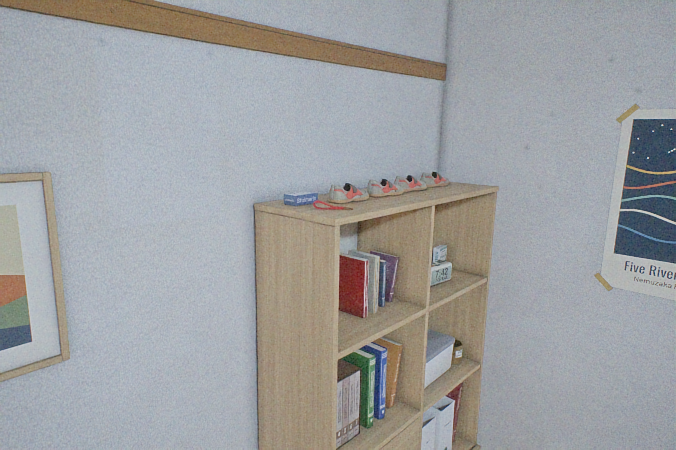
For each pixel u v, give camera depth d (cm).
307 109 140.5
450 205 188.0
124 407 111.5
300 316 123.3
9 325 91.0
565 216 171.1
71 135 94.4
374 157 168.2
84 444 105.9
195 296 121.1
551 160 171.6
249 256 132.3
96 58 95.8
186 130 112.4
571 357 176.9
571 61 163.0
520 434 195.0
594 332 170.4
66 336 97.8
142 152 105.4
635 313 161.0
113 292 105.3
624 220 159.0
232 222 126.2
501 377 196.9
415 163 188.6
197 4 110.0
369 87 160.3
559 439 184.6
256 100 126.2
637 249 157.7
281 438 136.3
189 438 126.6
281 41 128.4
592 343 171.4
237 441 139.5
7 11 84.4
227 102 119.6
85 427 105.4
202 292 122.5
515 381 193.0
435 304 153.8
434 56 187.2
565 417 181.7
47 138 91.5
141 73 102.7
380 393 150.0
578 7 159.6
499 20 177.1
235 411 137.2
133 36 100.4
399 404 160.2
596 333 170.0
